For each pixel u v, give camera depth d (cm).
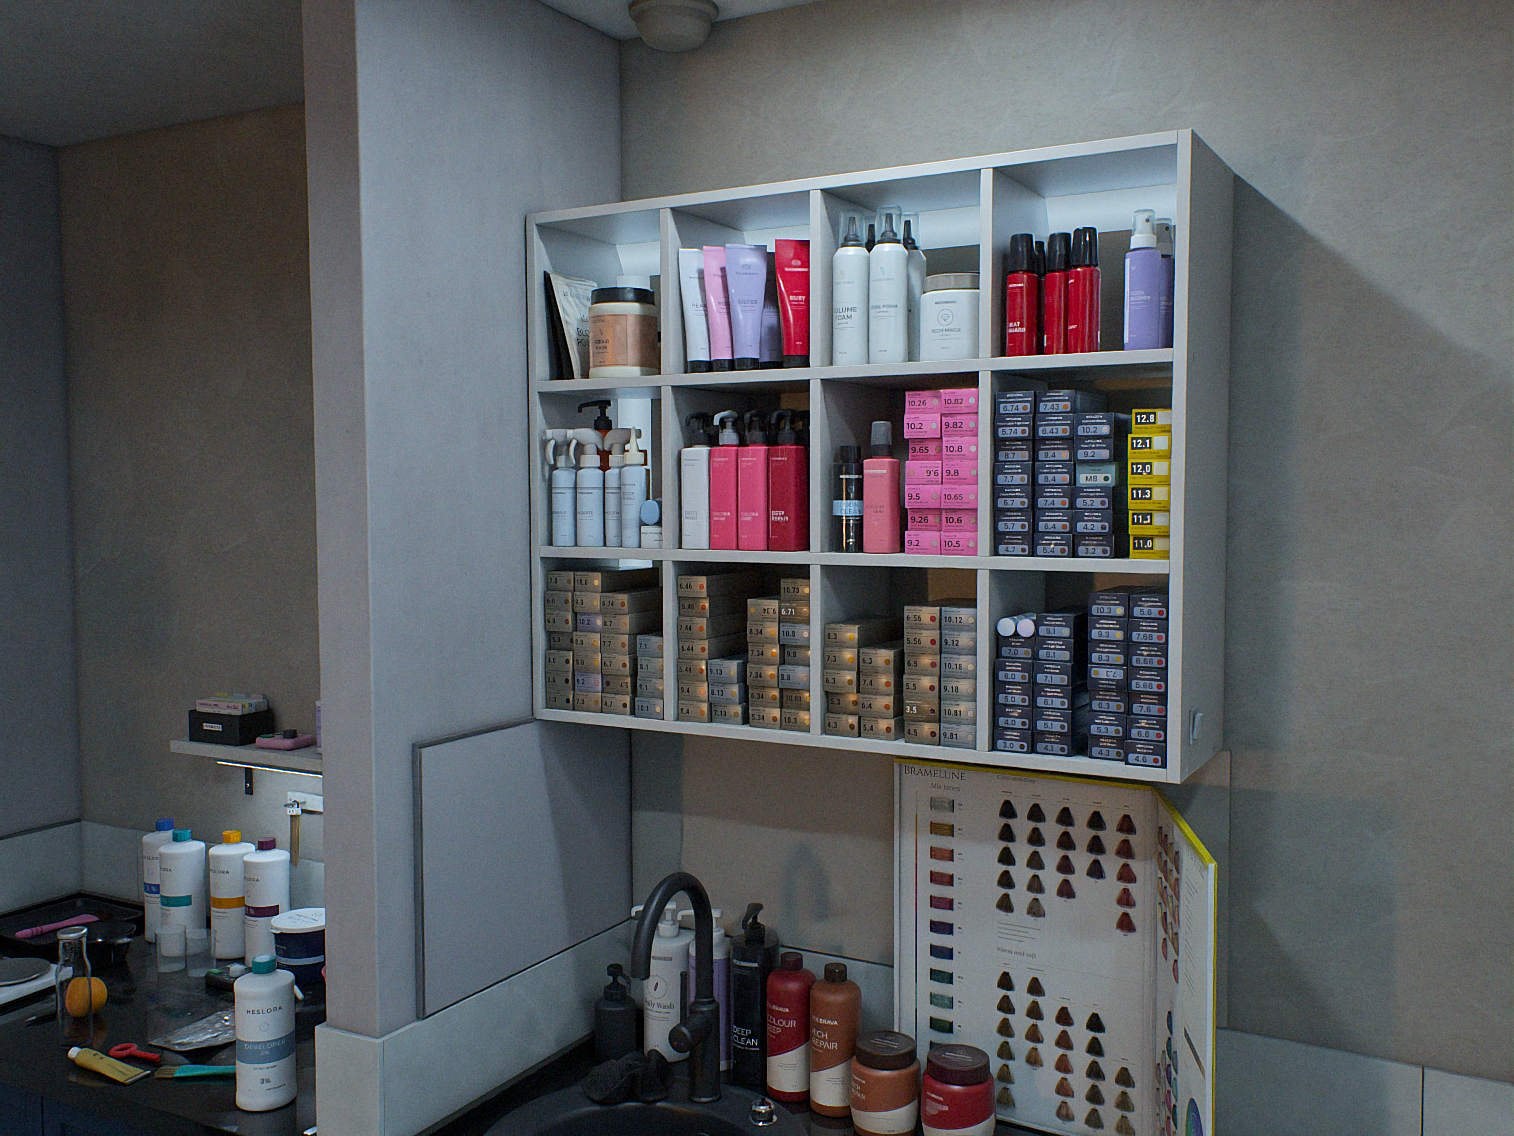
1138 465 168.5
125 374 299.2
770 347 201.8
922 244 204.4
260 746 270.4
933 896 207.4
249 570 283.7
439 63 194.3
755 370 192.7
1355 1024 183.7
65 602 310.0
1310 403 182.0
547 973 219.8
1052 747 176.4
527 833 214.4
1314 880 185.1
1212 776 189.8
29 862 303.5
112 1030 240.2
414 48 190.0
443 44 194.9
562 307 212.5
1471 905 176.1
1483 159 170.9
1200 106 186.7
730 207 198.2
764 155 219.7
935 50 204.7
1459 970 177.2
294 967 260.1
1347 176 178.4
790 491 192.3
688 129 226.4
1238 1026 191.1
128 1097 213.9
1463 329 172.9
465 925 202.5
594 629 211.1
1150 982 190.5
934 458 182.4
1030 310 175.1
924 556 181.7
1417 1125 179.8
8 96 266.3
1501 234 170.4
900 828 209.9
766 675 195.6
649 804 236.6
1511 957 174.3
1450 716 176.0
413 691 193.0
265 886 268.5
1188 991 166.1
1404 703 178.5
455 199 197.8
